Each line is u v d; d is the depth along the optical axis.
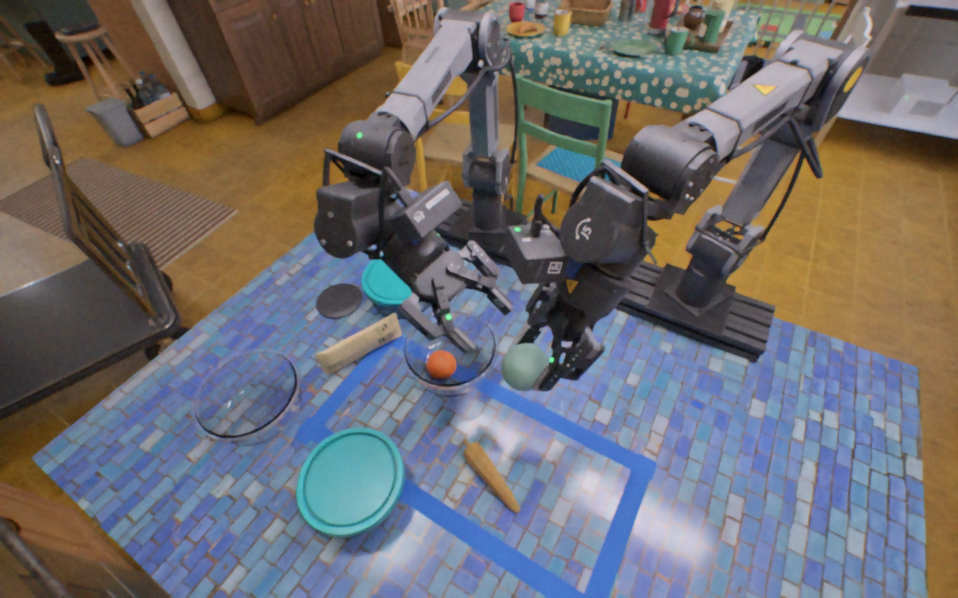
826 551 0.594
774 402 0.737
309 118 3.313
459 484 0.666
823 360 0.786
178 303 2.144
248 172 2.866
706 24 1.986
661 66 1.923
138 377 0.806
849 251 2.237
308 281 0.950
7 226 2.575
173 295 2.179
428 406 0.751
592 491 0.653
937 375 1.770
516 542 0.613
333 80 3.706
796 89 0.453
